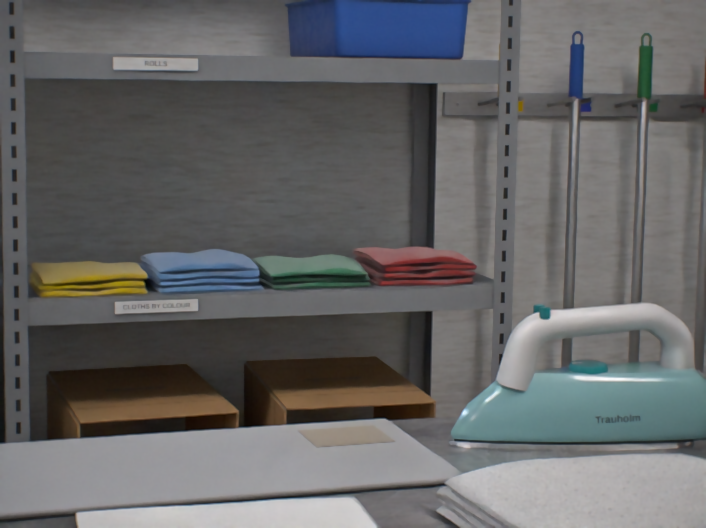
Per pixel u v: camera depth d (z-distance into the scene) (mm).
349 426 1540
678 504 1159
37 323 2348
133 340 2871
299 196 2935
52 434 2722
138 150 2826
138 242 2849
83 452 1420
